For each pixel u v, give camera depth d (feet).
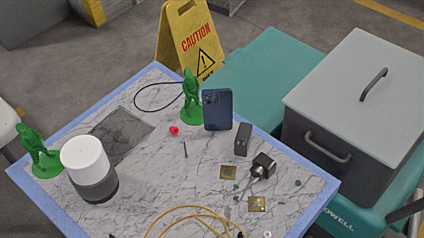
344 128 3.536
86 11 8.160
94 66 7.693
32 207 5.959
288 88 4.632
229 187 3.058
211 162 3.199
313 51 4.980
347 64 4.002
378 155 3.357
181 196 3.029
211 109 3.169
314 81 3.885
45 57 7.893
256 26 8.205
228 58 4.988
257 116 4.405
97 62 7.756
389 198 4.028
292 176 3.093
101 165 2.759
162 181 3.113
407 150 3.378
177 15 5.633
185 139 3.344
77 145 2.758
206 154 3.246
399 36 7.838
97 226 2.914
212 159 3.215
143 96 3.651
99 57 7.838
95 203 3.002
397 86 3.802
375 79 3.700
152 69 3.854
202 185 3.078
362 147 3.413
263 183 3.067
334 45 7.770
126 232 2.877
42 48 8.054
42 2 8.010
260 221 2.884
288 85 4.659
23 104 7.181
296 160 3.183
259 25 8.219
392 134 3.478
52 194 3.086
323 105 3.702
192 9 5.789
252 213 2.923
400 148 3.390
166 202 3.004
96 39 8.159
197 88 3.318
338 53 4.101
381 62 3.998
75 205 3.022
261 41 5.130
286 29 8.110
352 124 3.559
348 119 3.594
